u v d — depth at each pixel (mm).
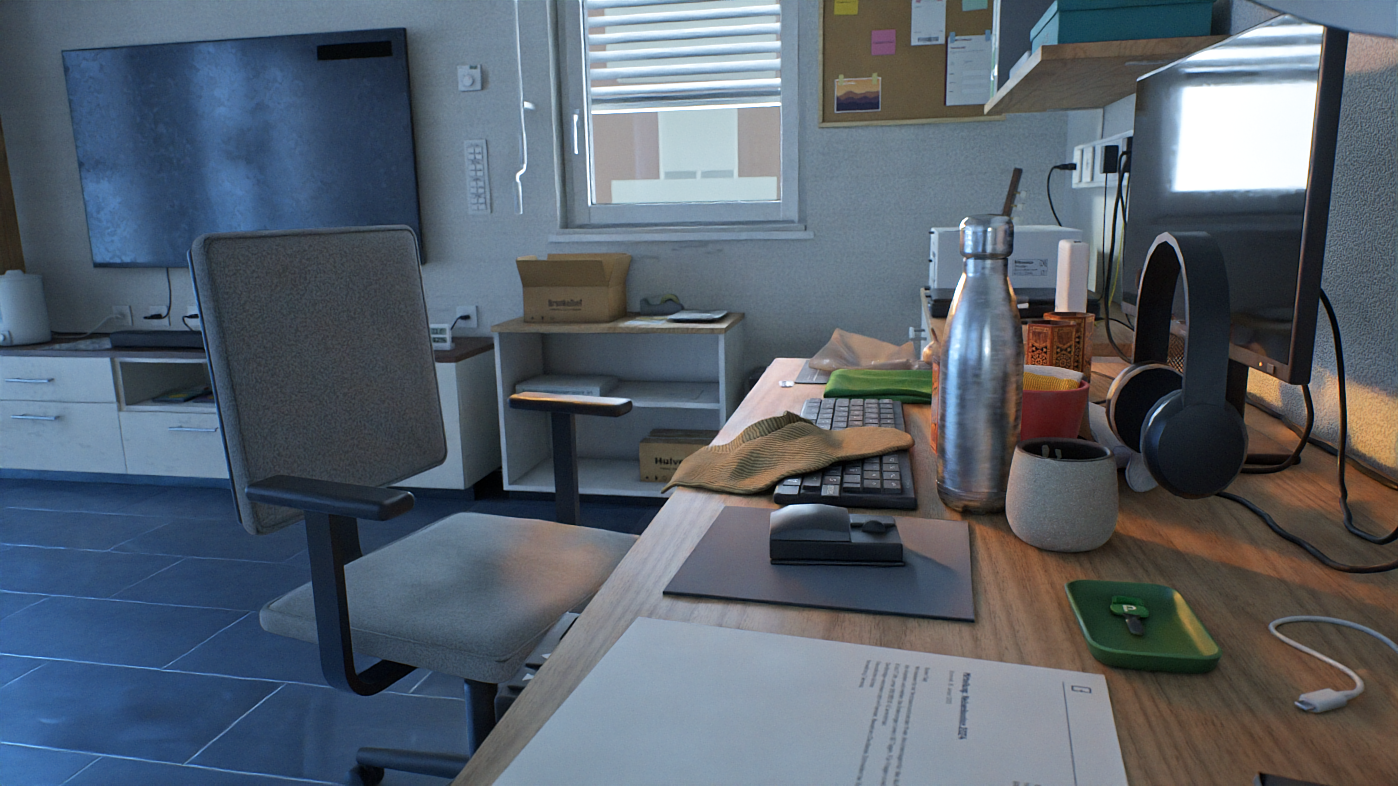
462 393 3118
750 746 484
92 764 1720
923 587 672
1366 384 1051
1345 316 1103
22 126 3744
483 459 3288
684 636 608
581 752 482
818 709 517
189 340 3325
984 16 2913
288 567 2655
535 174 3332
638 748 484
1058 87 1953
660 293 3322
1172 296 816
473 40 3283
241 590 2500
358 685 1194
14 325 3515
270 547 2817
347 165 3397
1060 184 2972
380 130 3343
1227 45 941
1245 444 689
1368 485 889
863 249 3142
